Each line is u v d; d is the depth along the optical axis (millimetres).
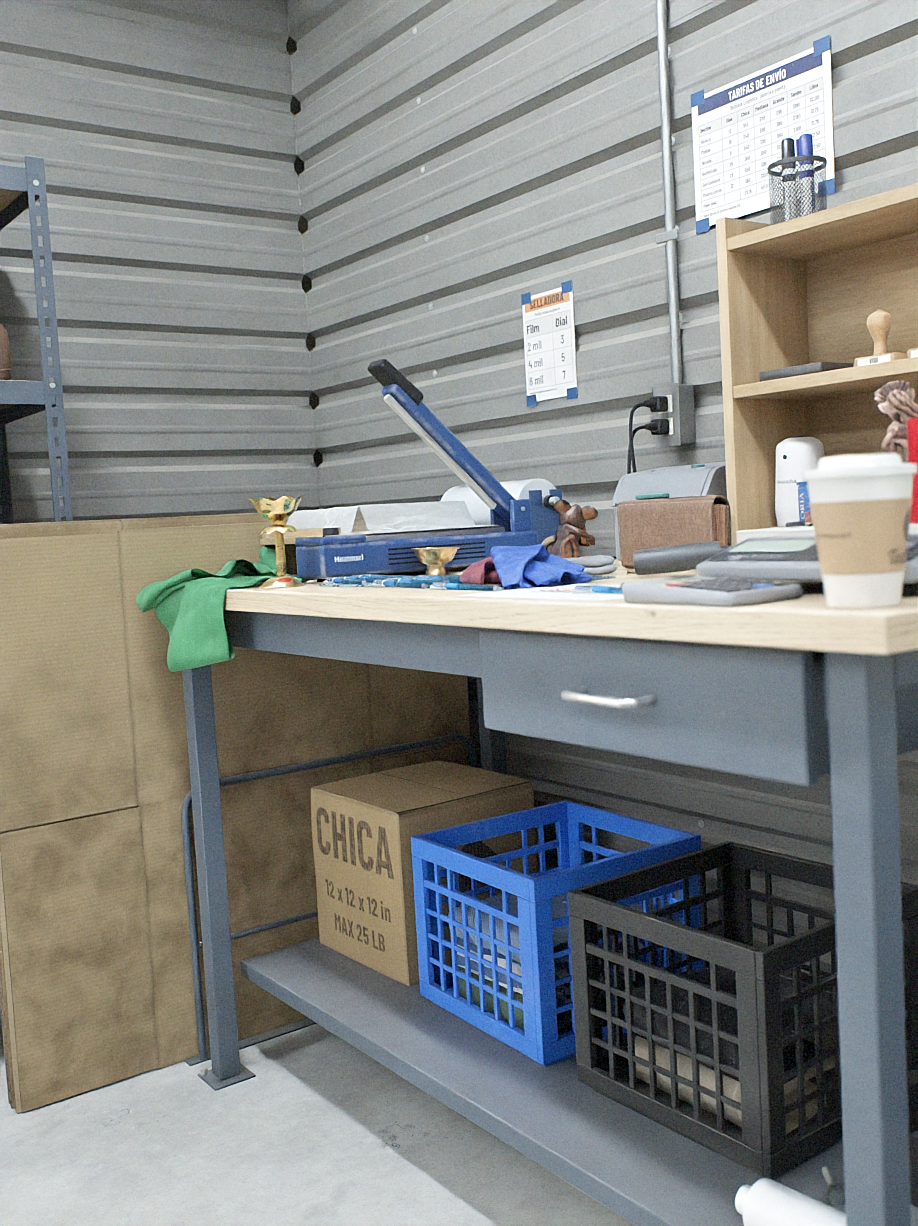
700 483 1800
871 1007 984
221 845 2121
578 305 2274
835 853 1000
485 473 2087
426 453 2731
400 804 2051
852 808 982
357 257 2915
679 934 1442
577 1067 1619
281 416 3079
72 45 2737
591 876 1717
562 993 1745
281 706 2317
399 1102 2027
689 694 1114
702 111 1983
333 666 2384
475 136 2506
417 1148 1875
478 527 2094
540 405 2391
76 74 2762
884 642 909
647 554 1551
